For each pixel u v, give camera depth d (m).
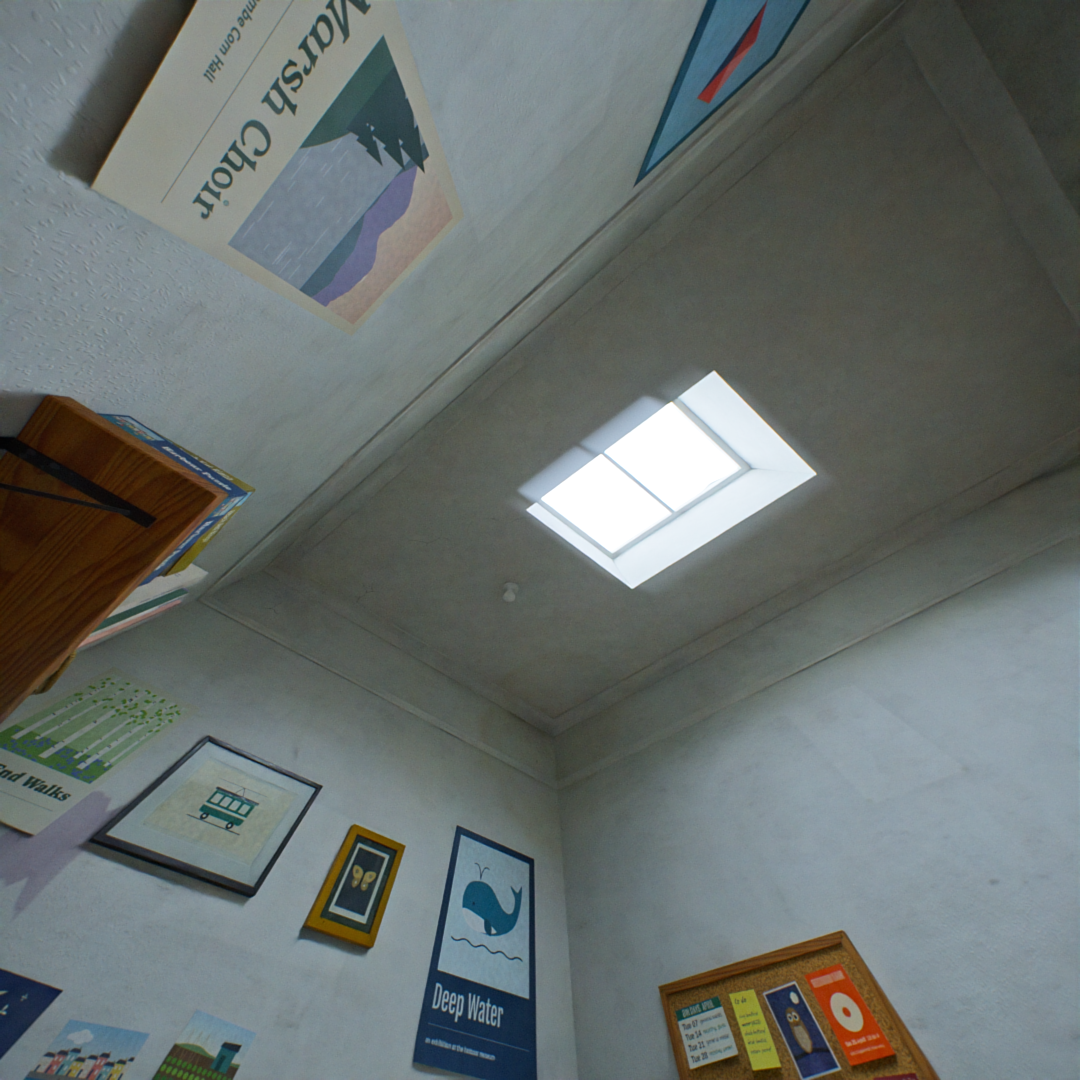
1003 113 1.221
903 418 1.646
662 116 0.746
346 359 0.732
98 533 0.454
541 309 1.306
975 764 1.069
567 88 0.518
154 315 0.400
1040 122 1.192
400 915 1.108
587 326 1.512
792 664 1.665
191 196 0.328
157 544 0.459
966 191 1.339
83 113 0.250
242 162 0.332
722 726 1.662
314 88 0.322
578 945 1.333
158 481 0.428
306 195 0.397
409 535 1.878
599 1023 1.132
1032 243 1.392
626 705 2.147
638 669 2.210
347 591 2.009
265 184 0.361
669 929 1.207
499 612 2.057
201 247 0.370
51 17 0.213
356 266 0.534
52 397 0.394
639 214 1.151
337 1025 0.866
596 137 0.661
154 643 1.279
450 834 1.405
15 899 0.735
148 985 0.753
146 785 0.984
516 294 1.034
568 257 1.054
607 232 1.048
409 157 0.441
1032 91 1.153
